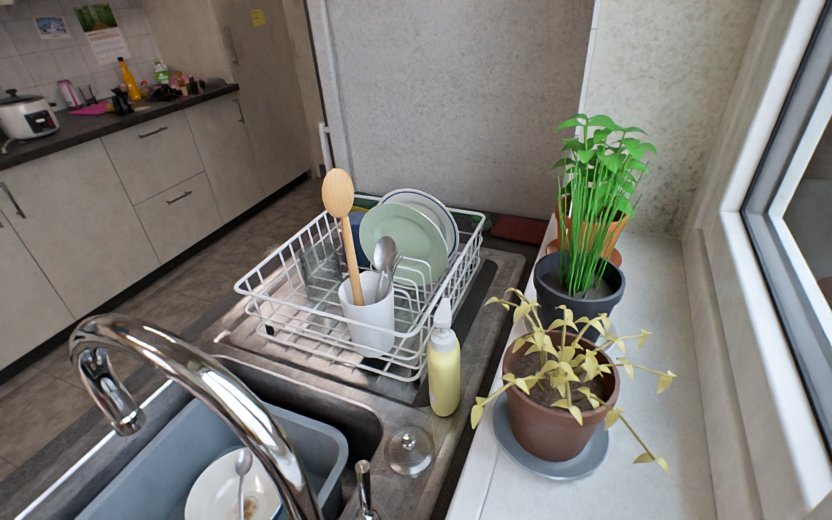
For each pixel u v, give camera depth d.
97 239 2.129
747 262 0.449
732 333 0.415
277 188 3.262
